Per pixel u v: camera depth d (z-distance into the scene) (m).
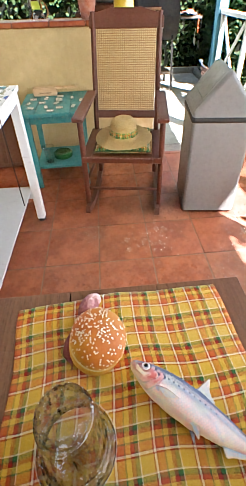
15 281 1.598
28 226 1.957
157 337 0.500
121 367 0.462
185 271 1.629
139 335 0.503
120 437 0.392
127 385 0.442
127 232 1.890
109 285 1.564
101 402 0.425
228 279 0.594
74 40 2.152
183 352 0.479
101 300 0.560
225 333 0.503
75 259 1.716
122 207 2.100
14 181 2.403
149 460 0.372
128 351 0.482
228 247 1.767
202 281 0.592
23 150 1.678
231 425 0.385
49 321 0.527
